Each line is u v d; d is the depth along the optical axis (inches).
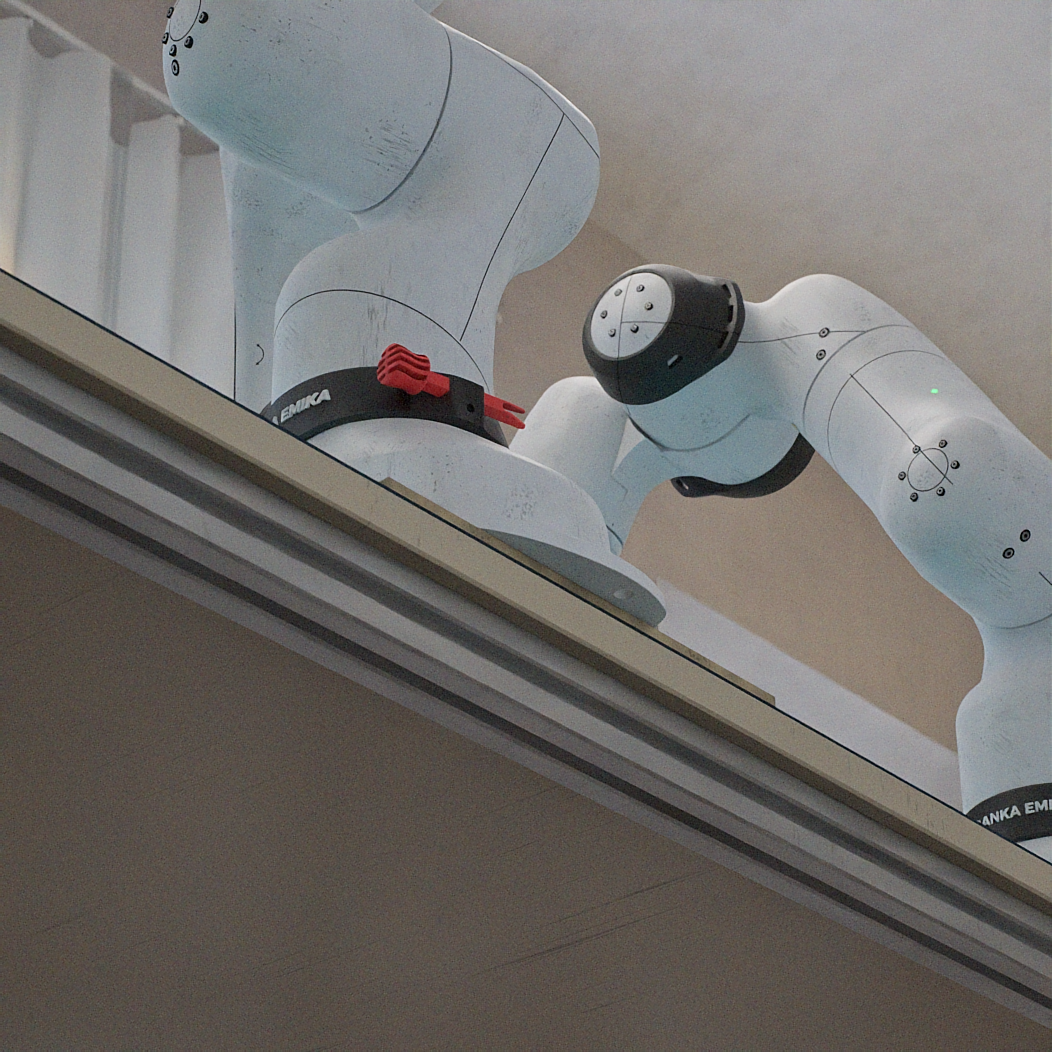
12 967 63.74
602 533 54.33
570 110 63.58
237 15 59.03
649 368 84.04
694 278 84.79
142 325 175.36
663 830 54.46
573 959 63.62
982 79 207.95
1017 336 235.17
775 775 55.50
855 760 57.09
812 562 229.88
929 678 238.05
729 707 54.33
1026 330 234.46
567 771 52.33
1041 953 60.92
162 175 180.78
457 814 57.38
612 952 63.31
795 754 55.52
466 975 64.34
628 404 85.36
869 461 80.14
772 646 221.50
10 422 43.06
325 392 56.64
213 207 184.65
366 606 47.90
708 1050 68.32
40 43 179.48
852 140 213.68
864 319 82.92
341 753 55.08
